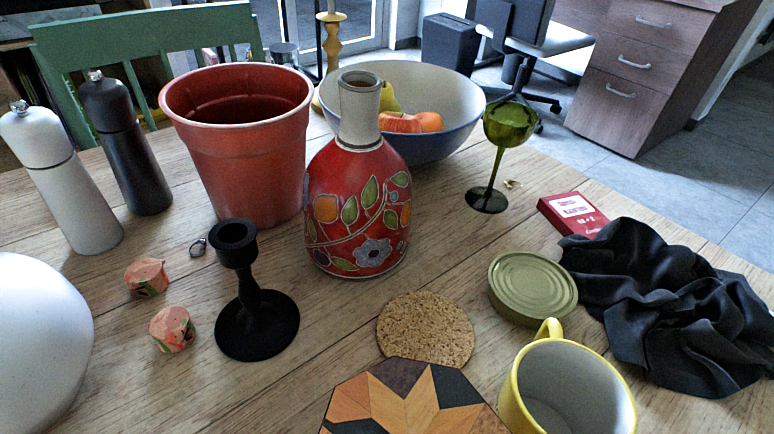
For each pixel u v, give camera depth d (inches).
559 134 87.77
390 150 16.01
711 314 16.36
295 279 17.86
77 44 27.31
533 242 20.24
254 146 16.22
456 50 91.73
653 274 18.16
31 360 10.47
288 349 15.35
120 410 13.46
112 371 14.43
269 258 18.71
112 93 16.56
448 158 25.56
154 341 15.36
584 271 18.80
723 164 81.56
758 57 129.52
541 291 16.60
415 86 27.52
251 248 12.74
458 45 90.50
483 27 83.76
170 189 21.21
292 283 17.69
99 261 18.15
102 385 14.05
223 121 20.62
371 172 15.21
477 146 26.77
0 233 19.16
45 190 15.89
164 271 17.07
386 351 15.21
